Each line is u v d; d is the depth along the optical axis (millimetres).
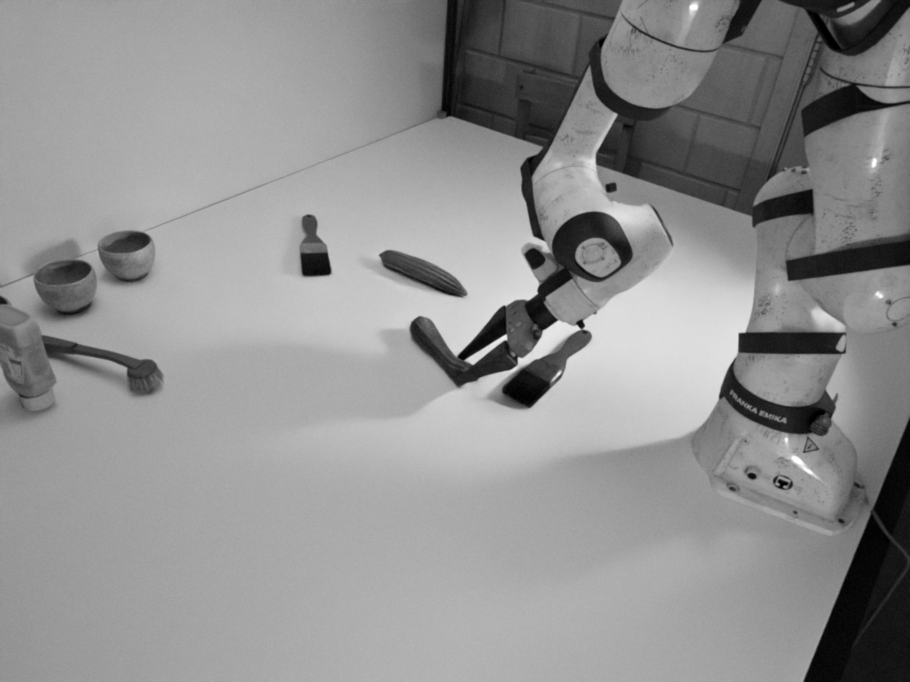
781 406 894
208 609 786
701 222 1596
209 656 744
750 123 2171
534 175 966
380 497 924
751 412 916
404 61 1811
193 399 1047
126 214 1374
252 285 1291
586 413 1075
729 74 2145
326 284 1308
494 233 1499
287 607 794
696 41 713
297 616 786
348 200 1577
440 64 1927
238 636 763
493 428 1037
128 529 862
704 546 894
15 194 1197
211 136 1453
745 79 2125
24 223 1229
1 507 876
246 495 914
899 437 1075
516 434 1030
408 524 893
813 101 734
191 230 1433
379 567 841
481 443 1012
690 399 1115
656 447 1027
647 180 2455
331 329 1202
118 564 823
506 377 1130
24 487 902
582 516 919
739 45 2093
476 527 896
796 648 791
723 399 967
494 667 753
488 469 974
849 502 952
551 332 1233
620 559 871
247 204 1534
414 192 1628
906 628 1772
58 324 1168
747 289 1383
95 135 1263
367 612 795
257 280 1305
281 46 1497
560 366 1137
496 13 2519
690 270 1427
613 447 1021
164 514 883
